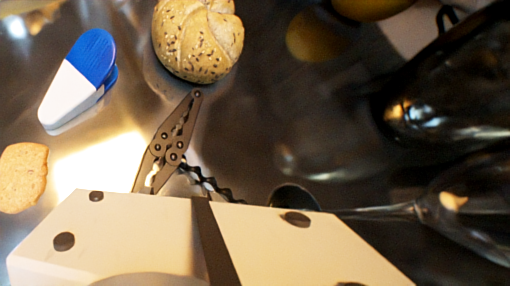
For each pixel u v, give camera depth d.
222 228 0.061
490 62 0.162
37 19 0.248
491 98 0.165
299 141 0.235
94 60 0.203
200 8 0.206
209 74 0.212
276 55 0.263
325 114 0.247
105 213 0.071
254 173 0.221
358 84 0.262
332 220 0.063
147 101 0.232
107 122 0.222
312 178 0.225
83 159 0.210
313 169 0.228
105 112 0.225
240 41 0.211
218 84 0.245
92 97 0.210
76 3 0.258
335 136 0.240
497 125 0.168
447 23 0.303
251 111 0.240
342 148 0.237
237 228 0.061
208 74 0.212
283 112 0.243
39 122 0.216
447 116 0.188
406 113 0.215
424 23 0.299
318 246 0.053
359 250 0.052
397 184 0.231
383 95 0.239
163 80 0.241
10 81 0.225
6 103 0.218
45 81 0.228
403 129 0.223
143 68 0.243
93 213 0.071
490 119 0.169
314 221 0.062
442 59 0.188
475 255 0.218
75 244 0.058
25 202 0.190
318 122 0.243
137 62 0.244
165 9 0.213
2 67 0.228
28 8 0.251
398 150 0.242
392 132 0.236
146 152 0.201
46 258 0.053
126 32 0.254
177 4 0.208
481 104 0.169
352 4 0.258
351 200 0.222
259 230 0.060
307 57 0.266
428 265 0.211
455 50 0.180
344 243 0.054
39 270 0.052
